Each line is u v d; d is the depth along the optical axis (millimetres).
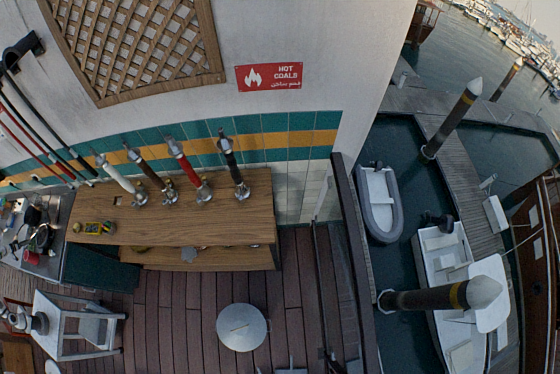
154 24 399
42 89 424
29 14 189
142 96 582
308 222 1799
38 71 361
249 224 881
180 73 549
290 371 1306
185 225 874
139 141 775
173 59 511
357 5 419
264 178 986
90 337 1039
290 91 669
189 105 671
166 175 1016
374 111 763
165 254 1304
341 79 634
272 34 491
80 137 683
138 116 668
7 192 905
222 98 666
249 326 1188
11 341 664
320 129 833
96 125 653
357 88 667
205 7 388
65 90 474
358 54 553
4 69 222
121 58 454
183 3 372
